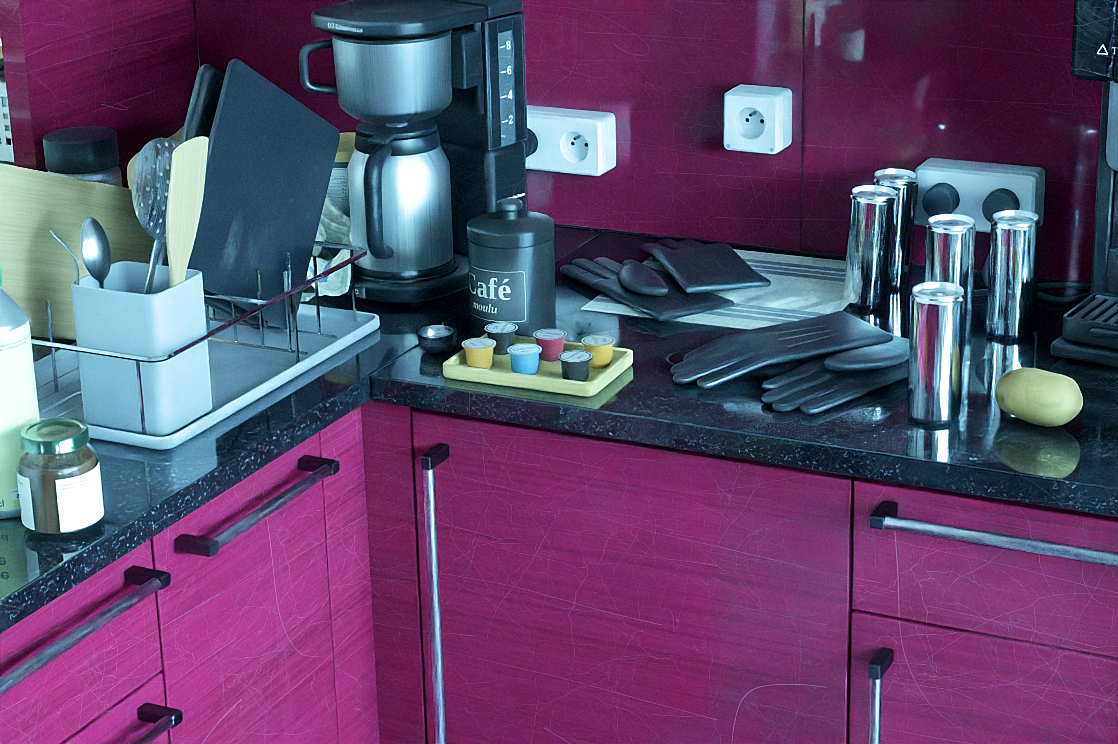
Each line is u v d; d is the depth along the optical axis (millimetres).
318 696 2478
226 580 2283
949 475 2174
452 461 2452
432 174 2640
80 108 2924
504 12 2649
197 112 2409
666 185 2880
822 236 2807
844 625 2300
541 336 2446
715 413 2309
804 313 2600
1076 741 2225
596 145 2854
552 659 2475
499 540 2457
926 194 2657
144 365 2243
